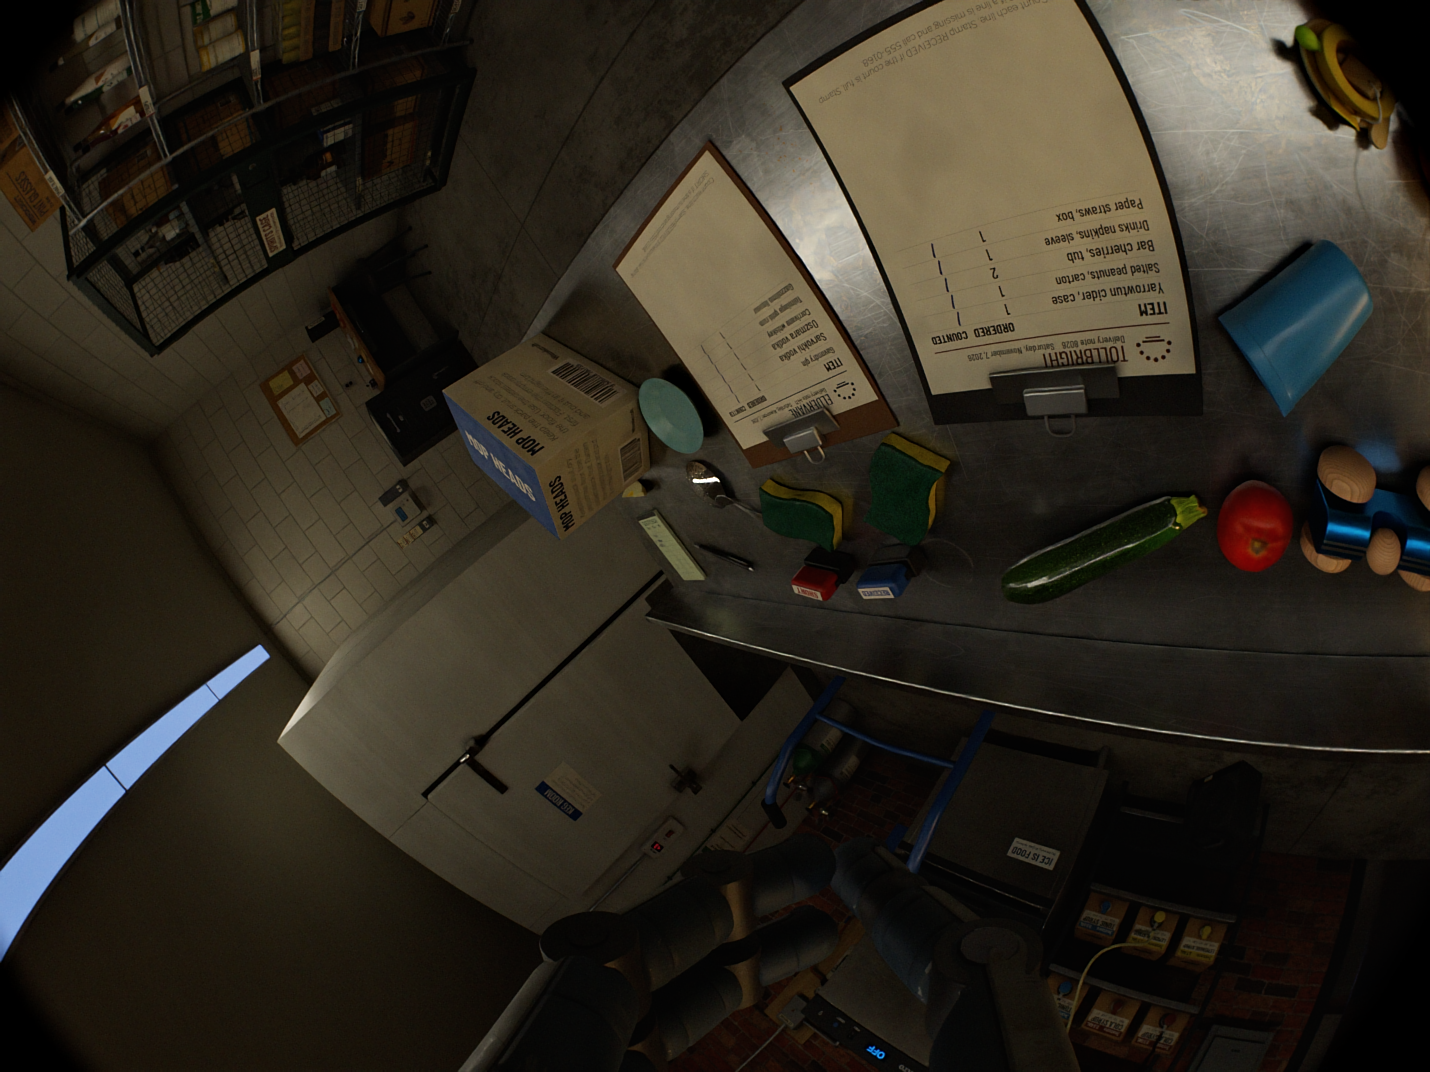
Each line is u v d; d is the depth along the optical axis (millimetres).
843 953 2037
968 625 517
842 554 597
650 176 398
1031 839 1405
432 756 1796
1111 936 1048
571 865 2059
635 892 2314
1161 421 236
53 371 908
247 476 2940
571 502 681
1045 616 422
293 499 3190
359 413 3502
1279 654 214
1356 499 104
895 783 2903
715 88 289
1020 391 306
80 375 1158
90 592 1074
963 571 473
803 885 87
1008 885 1308
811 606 741
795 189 323
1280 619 208
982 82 175
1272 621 216
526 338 799
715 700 2555
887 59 199
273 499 3085
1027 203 215
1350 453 109
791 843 96
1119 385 246
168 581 1918
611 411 638
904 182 262
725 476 671
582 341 685
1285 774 786
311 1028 701
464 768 1818
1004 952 50
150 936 434
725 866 88
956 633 520
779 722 2903
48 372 870
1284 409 127
